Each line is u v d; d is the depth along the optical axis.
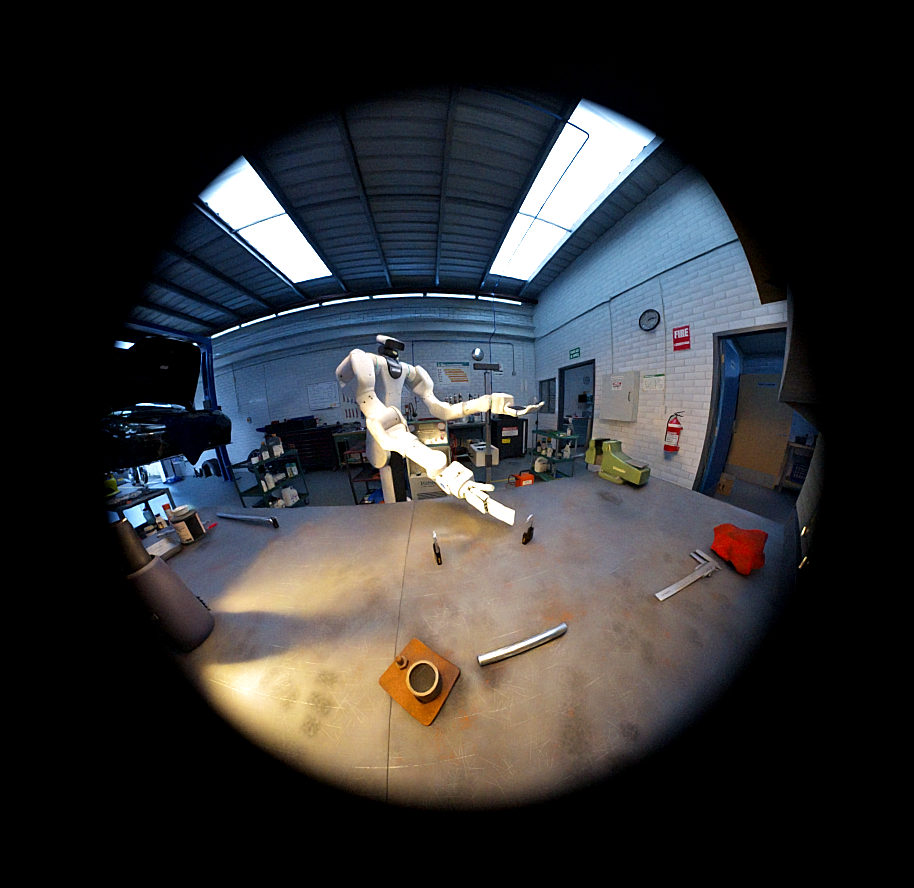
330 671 0.130
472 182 1.139
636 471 0.576
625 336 1.926
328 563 0.327
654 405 1.719
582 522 0.450
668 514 0.392
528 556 0.361
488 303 3.835
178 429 0.942
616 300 1.882
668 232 0.841
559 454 2.440
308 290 2.573
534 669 0.149
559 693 0.114
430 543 0.421
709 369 1.008
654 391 1.690
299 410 3.503
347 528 0.464
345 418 3.785
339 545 0.391
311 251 1.713
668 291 1.166
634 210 1.025
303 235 1.306
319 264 2.048
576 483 0.701
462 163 0.901
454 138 0.625
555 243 2.033
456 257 2.546
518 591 0.278
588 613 0.210
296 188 0.724
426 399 0.992
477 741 0.077
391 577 0.314
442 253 2.400
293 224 1.153
